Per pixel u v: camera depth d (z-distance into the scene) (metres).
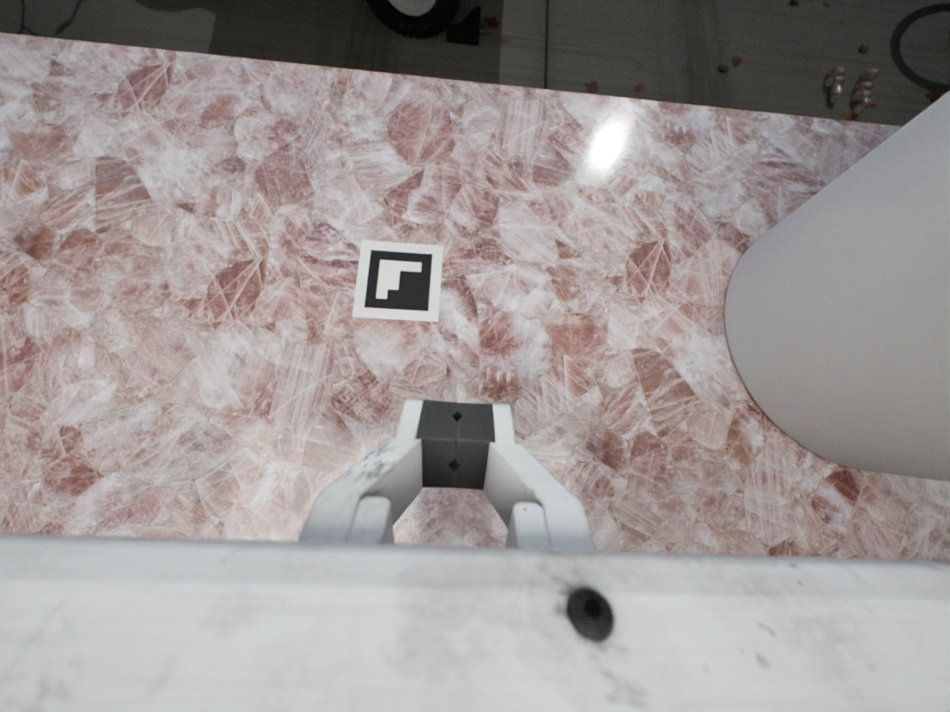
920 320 0.187
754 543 0.290
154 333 0.294
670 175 0.364
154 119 0.337
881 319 0.204
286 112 0.349
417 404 0.090
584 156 0.362
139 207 0.317
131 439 0.275
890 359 0.205
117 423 0.277
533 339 0.315
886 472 0.281
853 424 0.247
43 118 0.329
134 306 0.298
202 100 0.345
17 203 0.310
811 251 0.247
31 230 0.306
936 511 0.306
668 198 0.357
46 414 0.275
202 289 0.305
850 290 0.218
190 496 0.269
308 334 0.302
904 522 0.302
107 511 0.263
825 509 0.300
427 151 0.350
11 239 0.303
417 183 0.342
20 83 0.336
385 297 0.314
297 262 0.316
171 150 0.331
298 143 0.342
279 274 0.312
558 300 0.325
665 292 0.334
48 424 0.274
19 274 0.297
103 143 0.328
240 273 0.310
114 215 0.314
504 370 0.307
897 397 0.211
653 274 0.338
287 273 0.313
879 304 0.203
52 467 0.267
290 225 0.323
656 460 0.299
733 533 0.291
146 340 0.292
